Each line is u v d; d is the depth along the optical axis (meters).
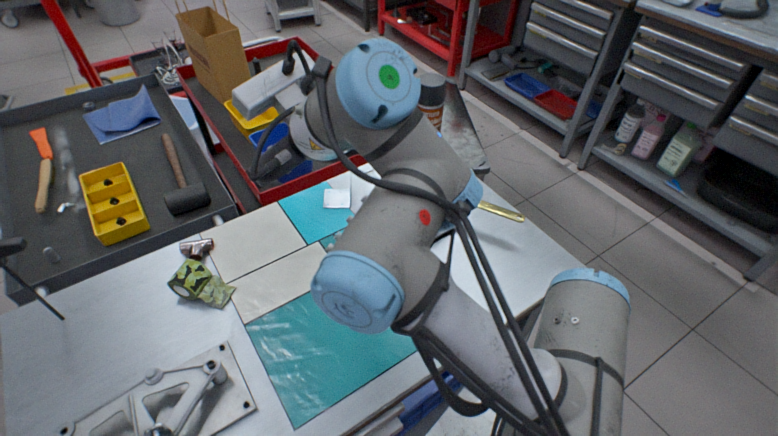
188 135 1.241
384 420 0.709
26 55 3.271
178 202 0.992
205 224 0.976
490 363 0.308
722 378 1.593
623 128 2.213
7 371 0.678
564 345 0.362
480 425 0.722
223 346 0.689
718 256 1.980
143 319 0.739
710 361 1.636
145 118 1.293
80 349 0.702
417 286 0.285
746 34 1.542
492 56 2.857
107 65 2.781
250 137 1.120
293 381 0.665
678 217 2.146
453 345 0.303
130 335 0.719
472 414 0.329
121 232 0.955
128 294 0.774
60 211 1.022
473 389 0.287
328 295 0.277
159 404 0.633
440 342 0.283
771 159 1.629
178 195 0.994
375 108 0.300
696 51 1.664
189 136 1.238
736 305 1.804
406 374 0.674
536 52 2.987
